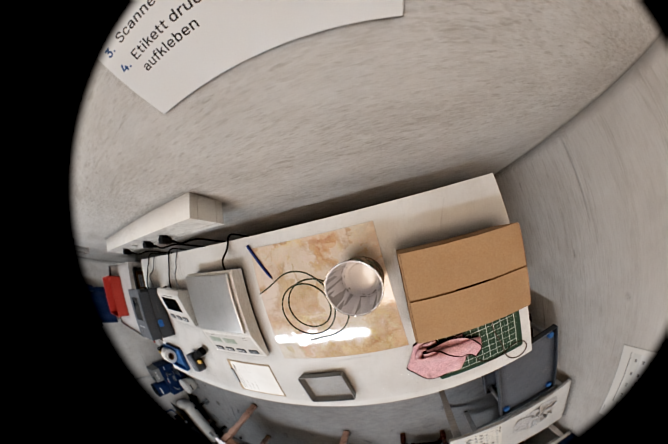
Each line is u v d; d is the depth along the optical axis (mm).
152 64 79
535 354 604
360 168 543
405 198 601
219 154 277
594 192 519
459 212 588
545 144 748
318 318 515
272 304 522
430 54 220
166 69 97
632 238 335
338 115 300
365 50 194
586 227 577
